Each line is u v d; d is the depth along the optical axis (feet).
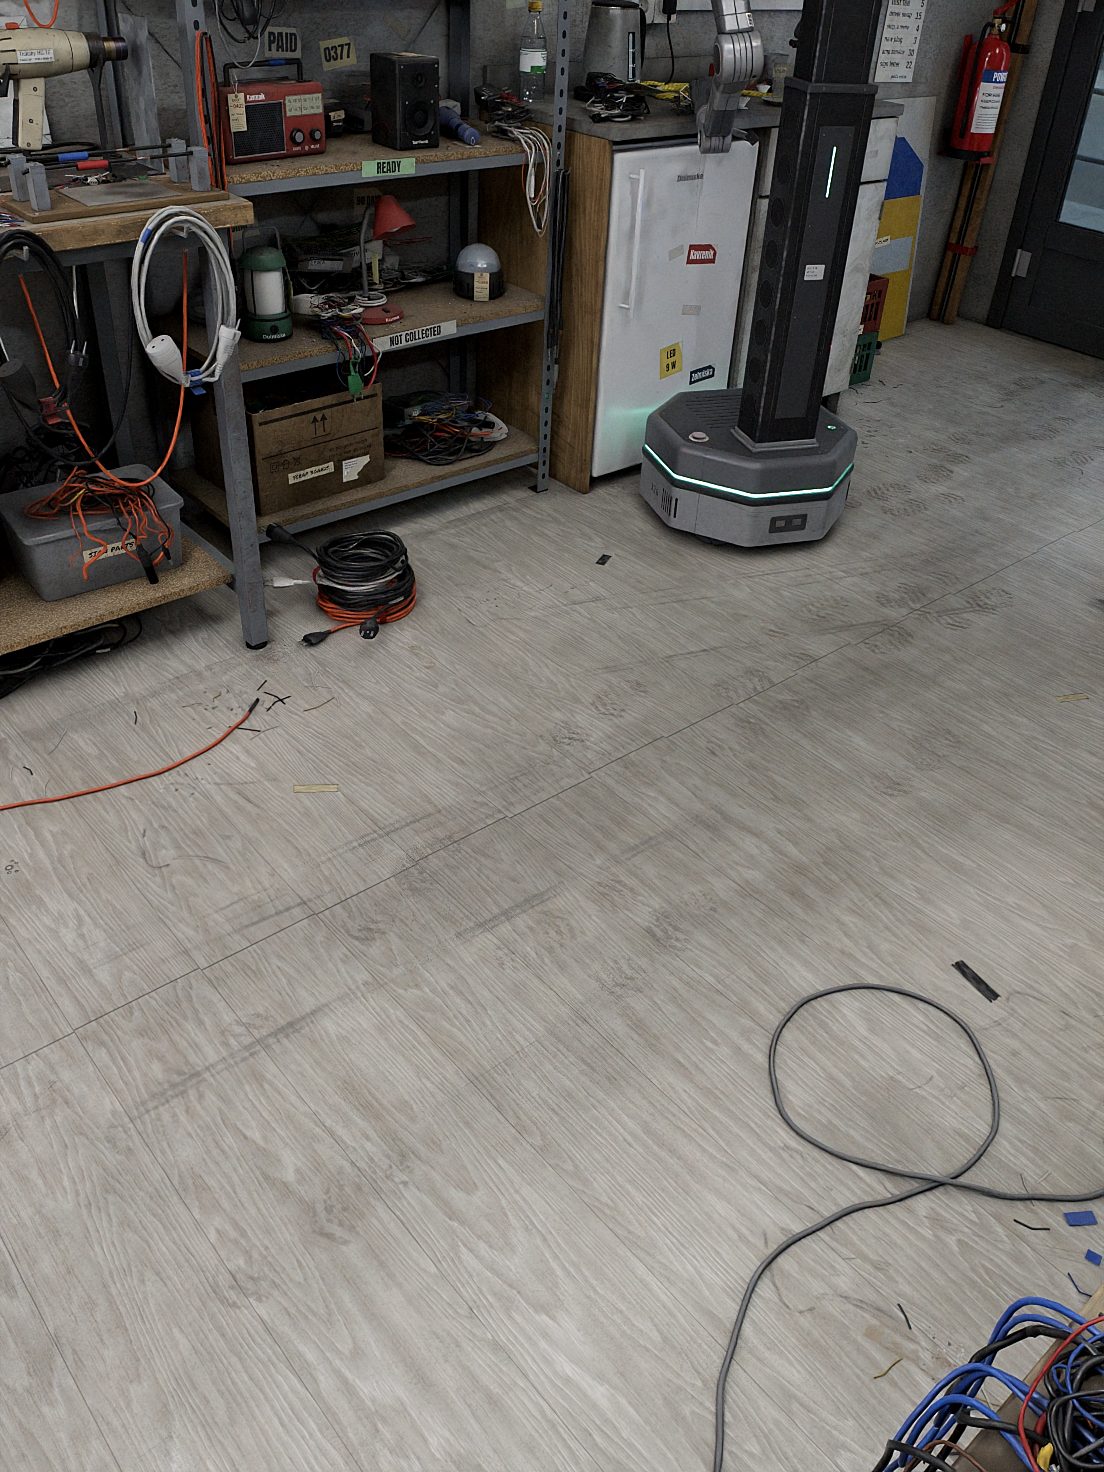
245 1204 4.683
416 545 9.346
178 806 6.642
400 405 9.623
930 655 8.378
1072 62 13.176
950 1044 5.525
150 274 8.439
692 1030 5.525
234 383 6.944
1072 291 14.193
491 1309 4.386
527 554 9.313
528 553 9.328
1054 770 7.332
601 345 9.572
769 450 9.146
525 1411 4.090
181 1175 4.771
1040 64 13.441
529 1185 4.822
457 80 9.257
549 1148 4.969
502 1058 5.340
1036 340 14.690
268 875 6.228
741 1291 4.490
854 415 12.196
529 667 7.988
